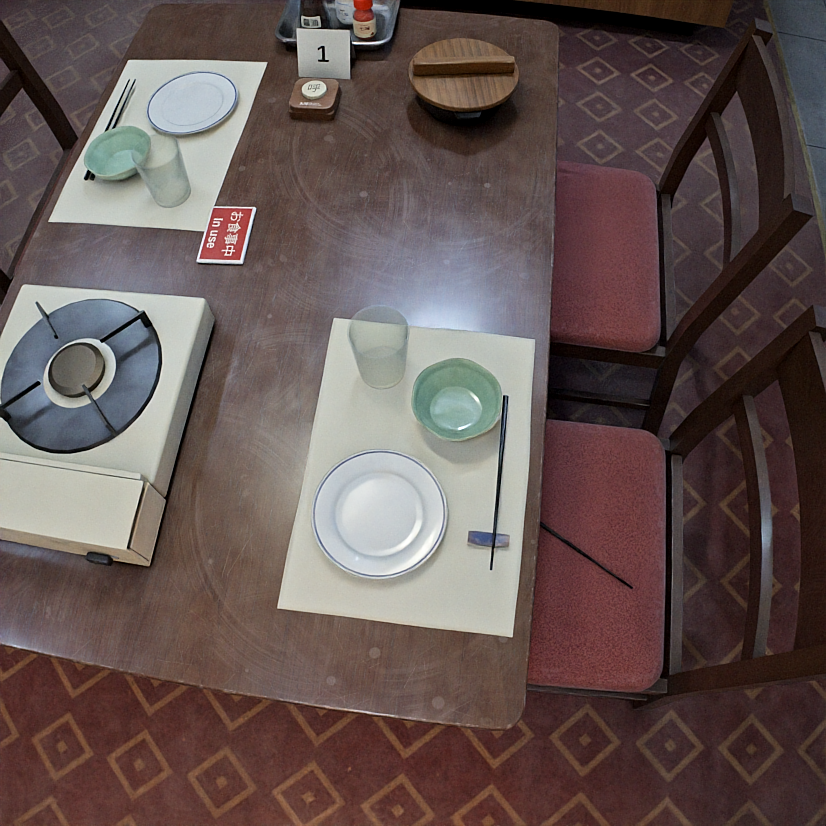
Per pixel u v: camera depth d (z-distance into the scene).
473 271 1.015
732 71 1.174
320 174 1.096
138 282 1.014
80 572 0.835
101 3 2.453
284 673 0.787
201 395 0.936
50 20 2.423
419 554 0.831
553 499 1.154
